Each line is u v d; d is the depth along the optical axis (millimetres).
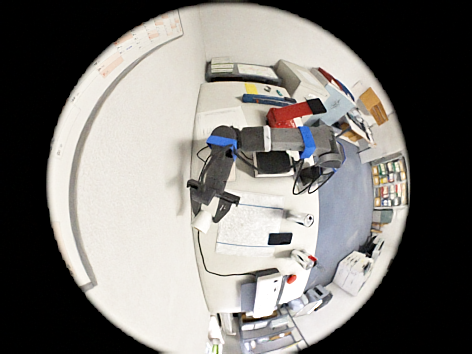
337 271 1044
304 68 582
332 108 813
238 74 685
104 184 88
